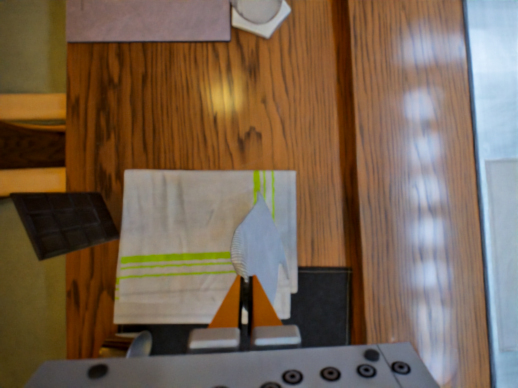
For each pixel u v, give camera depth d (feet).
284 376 0.430
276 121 1.862
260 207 1.323
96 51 1.783
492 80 2.218
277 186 1.821
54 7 2.744
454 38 1.855
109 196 1.738
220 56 1.854
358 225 1.761
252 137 1.841
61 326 2.579
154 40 1.800
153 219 1.739
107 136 1.759
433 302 1.736
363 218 1.727
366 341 1.686
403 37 1.823
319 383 0.425
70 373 0.401
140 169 1.765
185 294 1.719
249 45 1.876
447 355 1.724
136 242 1.722
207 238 1.762
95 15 1.776
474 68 2.210
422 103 1.807
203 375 0.420
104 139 1.756
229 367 0.437
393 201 1.751
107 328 1.692
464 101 1.835
